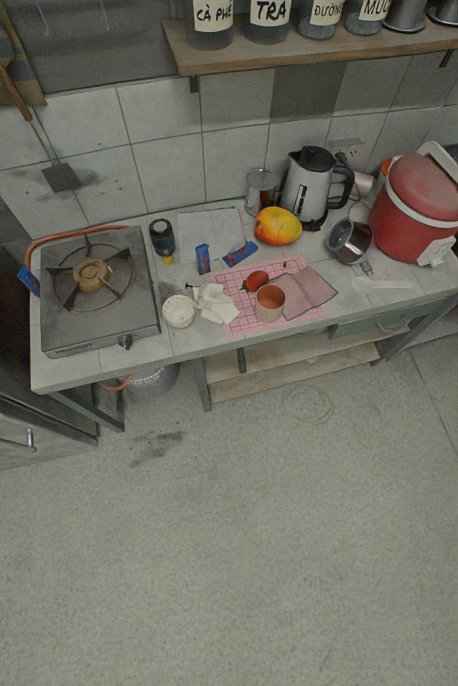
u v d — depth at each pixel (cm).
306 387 167.9
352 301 96.2
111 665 117.3
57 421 116.6
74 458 150.6
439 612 125.9
